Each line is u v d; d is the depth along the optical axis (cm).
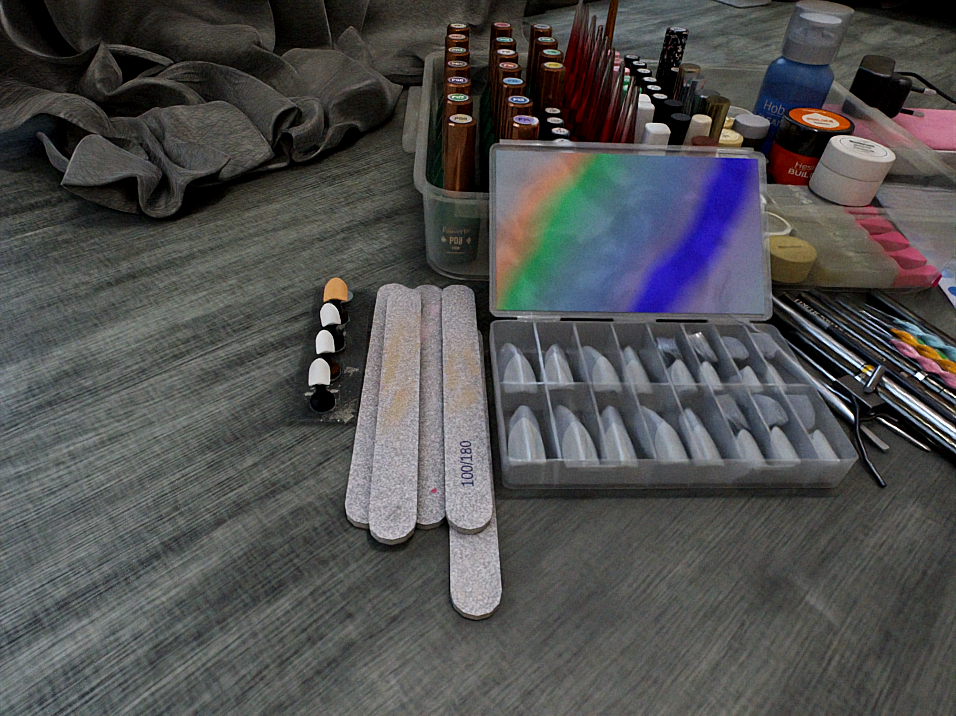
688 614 25.2
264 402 32.7
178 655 23.1
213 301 38.8
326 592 25.2
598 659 23.7
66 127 53.8
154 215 44.3
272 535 26.9
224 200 48.1
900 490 30.5
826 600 25.9
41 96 50.2
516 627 24.5
